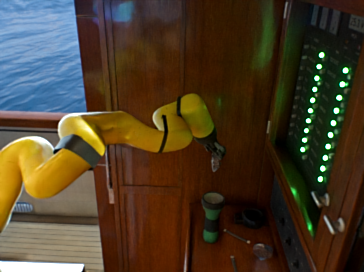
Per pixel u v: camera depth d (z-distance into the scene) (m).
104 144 0.752
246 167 1.436
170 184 1.493
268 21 1.180
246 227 1.355
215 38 1.213
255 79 1.270
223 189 1.490
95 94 1.402
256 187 1.477
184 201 1.529
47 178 0.710
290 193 0.982
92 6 1.255
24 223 2.663
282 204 1.239
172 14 1.186
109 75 1.289
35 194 0.717
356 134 0.593
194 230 1.332
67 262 2.312
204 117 0.941
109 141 0.823
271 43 1.211
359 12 0.602
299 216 0.894
